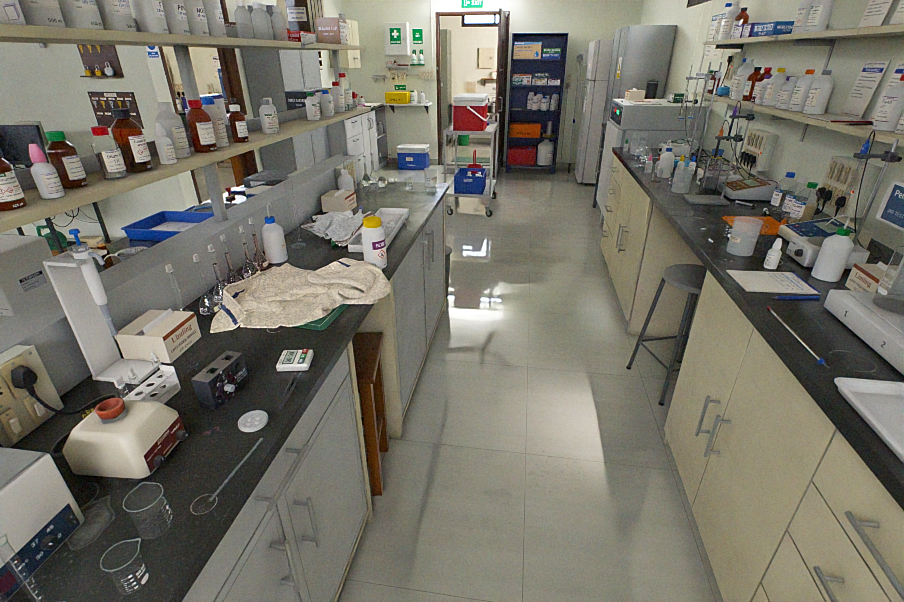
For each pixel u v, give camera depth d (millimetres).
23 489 659
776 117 2310
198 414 989
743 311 1359
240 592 891
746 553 1286
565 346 2783
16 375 892
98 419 835
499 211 5209
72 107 3610
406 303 2062
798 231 1754
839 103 2075
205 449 900
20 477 656
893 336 1074
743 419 1354
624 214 3143
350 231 2008
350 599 1488
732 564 1359
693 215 2087
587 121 5868
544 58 6359
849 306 1212
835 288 1430
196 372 1120
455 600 1484
